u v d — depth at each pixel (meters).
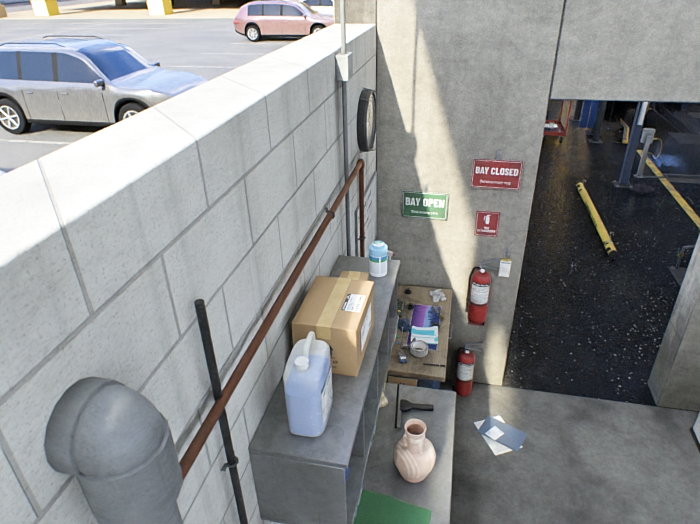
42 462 0.729
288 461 1.500
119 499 0.757
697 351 3.518
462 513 3.112
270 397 1.678
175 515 0.885
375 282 2.271
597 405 3.833
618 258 5.677
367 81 2.833
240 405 1.432
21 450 0.690
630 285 5.209
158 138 1.076
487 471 3.362
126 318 0.891
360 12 2.927
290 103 1.625
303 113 1.764
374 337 1.940
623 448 3.494
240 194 1.312
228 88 1.494
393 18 2.906
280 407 1.645
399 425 2.544
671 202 6.917
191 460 1.062
